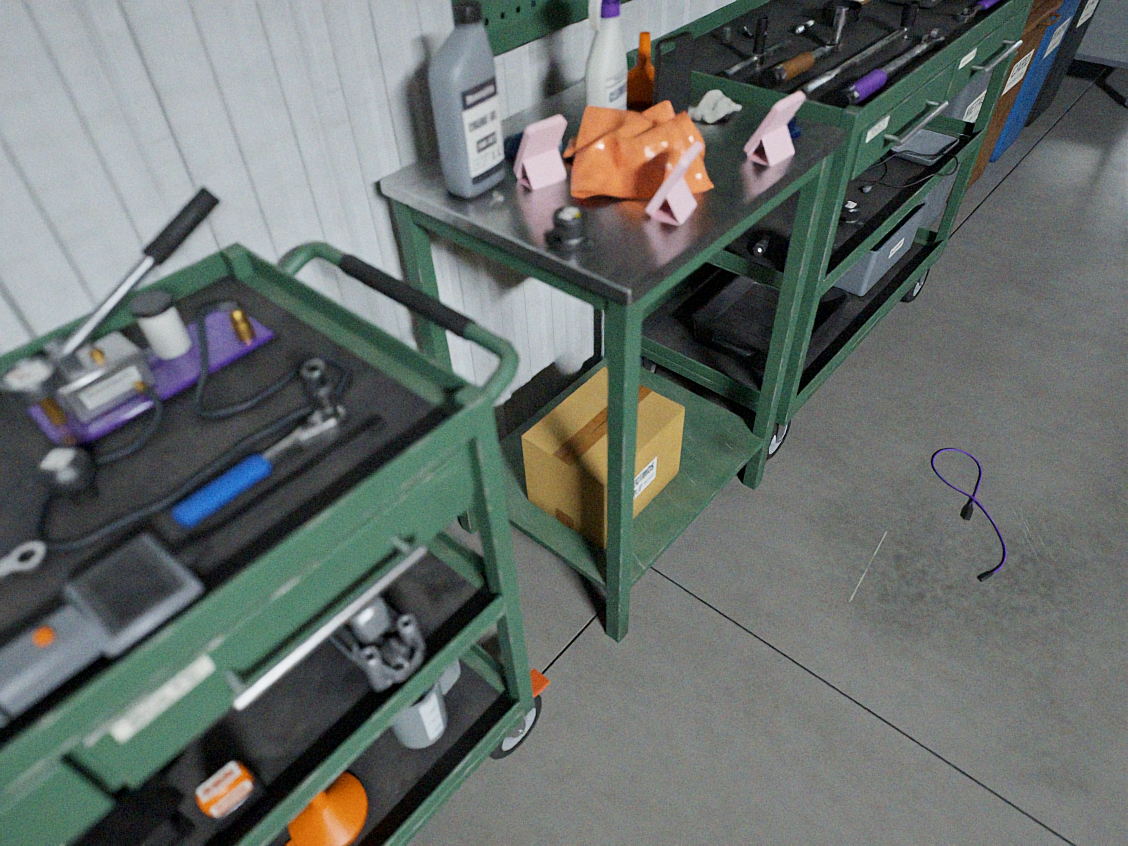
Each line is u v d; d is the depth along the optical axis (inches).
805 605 65.12
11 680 23.42
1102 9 149.46
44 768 23.29
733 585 66.79
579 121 52.59
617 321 40.43
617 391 43.87
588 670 61.55
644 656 62.26
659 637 63.43
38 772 22.97
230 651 26.93
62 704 22.77
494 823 53.56
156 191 39.82
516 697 50.27
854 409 81.99
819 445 78.39
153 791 33.61
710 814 53.50
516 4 50.57
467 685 52.63
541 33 53.44
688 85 49.59
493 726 50.50
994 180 116.68
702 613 64.91
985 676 60.05
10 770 22.16
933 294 96.32
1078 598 64.72
